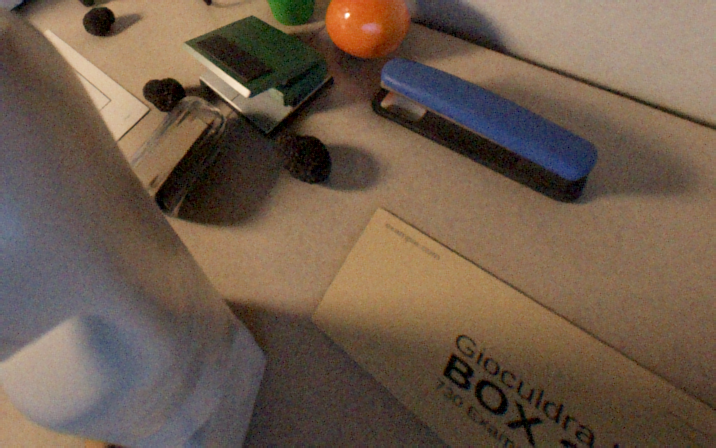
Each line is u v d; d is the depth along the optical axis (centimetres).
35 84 9.4
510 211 30.5
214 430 20.8
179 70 52.1
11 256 8.2
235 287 32.7
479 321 26.6
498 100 31.4
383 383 26.0
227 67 39.6
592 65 36.1
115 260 9.8
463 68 40.0
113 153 12.0
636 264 26.4
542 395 23.6
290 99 40.8
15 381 15.4
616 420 22.1
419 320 27.6
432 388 25.1
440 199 32.6
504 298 27.0
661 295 25.1
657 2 30.0
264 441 26.0
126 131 47.7
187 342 16.7
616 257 26.9
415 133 36.9
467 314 27.0
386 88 37.3
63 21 69.2
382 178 35.1
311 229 34.0
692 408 21.7
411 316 27.8
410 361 26.3
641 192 28.9
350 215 33.8
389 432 24.6
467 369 25.2
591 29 34.5
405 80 34.8
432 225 31.5
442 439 23.7
